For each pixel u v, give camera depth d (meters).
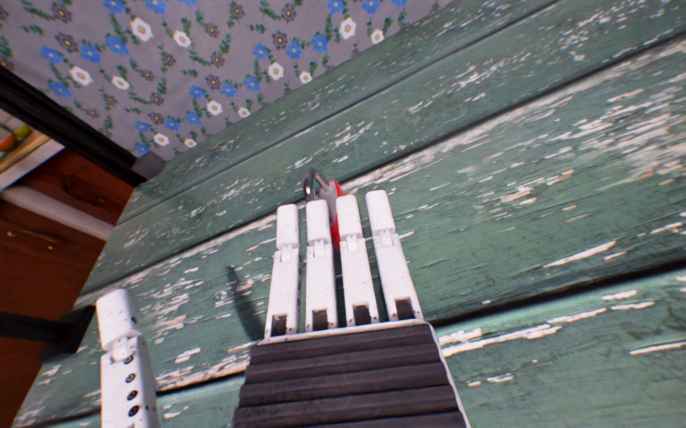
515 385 0.135
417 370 0.085
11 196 0.762
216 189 0.385
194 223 0.360
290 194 0.303
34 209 0.812
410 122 0.282
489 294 0.163
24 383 0.667
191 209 0.385
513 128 0.222
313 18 0.384
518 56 0.266
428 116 0.275
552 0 0.292
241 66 0.420
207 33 0.380
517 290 0.158
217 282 0.275
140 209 0.464
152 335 0.273
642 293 0.134
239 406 0.086
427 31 0.373
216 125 0.494
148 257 0.363
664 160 0.162
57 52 0.373
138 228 0.426
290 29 0.390
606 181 0.169
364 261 0.137
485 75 0.272
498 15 0.320
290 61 0.425
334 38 0.408
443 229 0.199
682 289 0.129
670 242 0.140
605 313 0.136
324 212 0.161
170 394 0.224
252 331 0.223
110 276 0.379
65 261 0.840
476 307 0.162
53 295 0.782
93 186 0.835
